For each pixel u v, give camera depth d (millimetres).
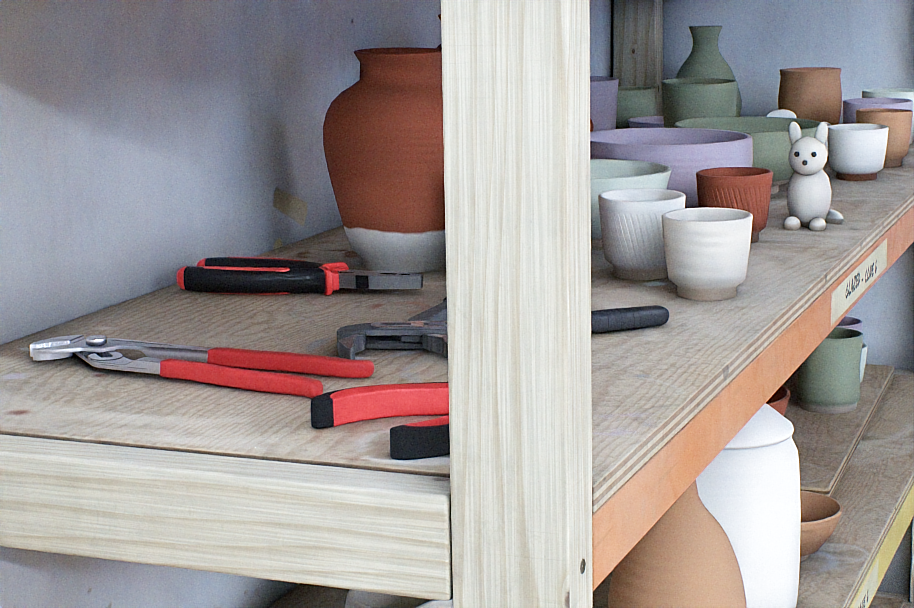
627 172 1714
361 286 1447
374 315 1369
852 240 1661
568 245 875
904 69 2521
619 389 1132
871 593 1834
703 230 1379
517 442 902
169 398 1131
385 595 1580
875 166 2048
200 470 977
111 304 1434
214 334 1314
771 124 2040
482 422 907
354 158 1507
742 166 1776
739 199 1633
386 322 1264
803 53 2568
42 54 1330
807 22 2558
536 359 890
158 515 990
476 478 914
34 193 1330
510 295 889
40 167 1335
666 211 1470
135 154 1455
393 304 1409
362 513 943
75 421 1081
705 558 1424
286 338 1296
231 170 1602
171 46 1497
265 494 962
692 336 1277
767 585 1589
